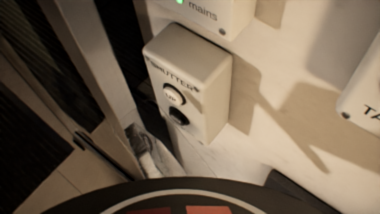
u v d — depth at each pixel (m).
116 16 1.976
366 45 0.202
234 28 0.228
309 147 0.342
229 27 0.225
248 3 0.224
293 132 0.341
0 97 1.703
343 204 0.388
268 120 0.358
